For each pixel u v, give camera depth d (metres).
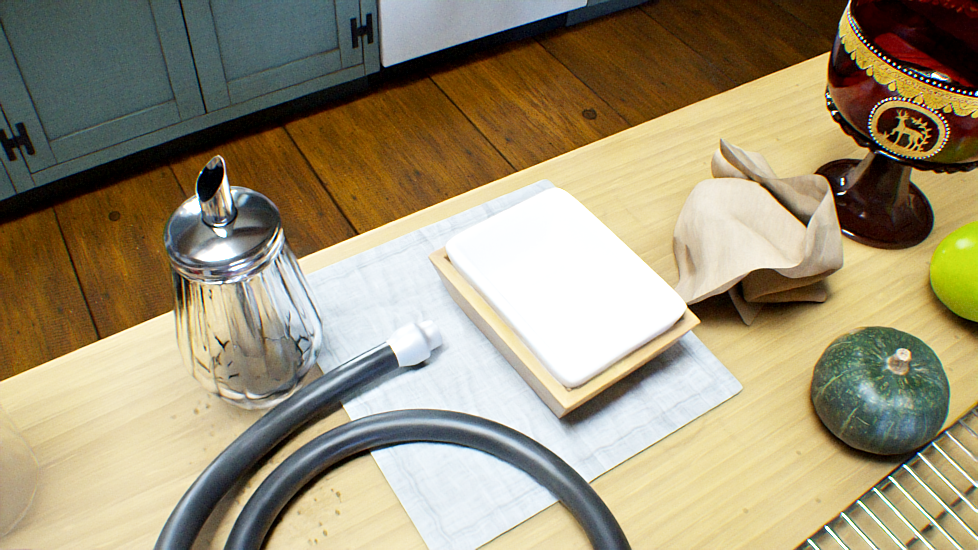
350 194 1.801
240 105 1.781
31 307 1.555
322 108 1.992
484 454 0.431
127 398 0.443
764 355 0.484
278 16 1.694
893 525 0.416
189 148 1.869
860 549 0.406
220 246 0.360
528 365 0.424
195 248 0.359
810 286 0.507
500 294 0.438
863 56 0.463
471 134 1.953
